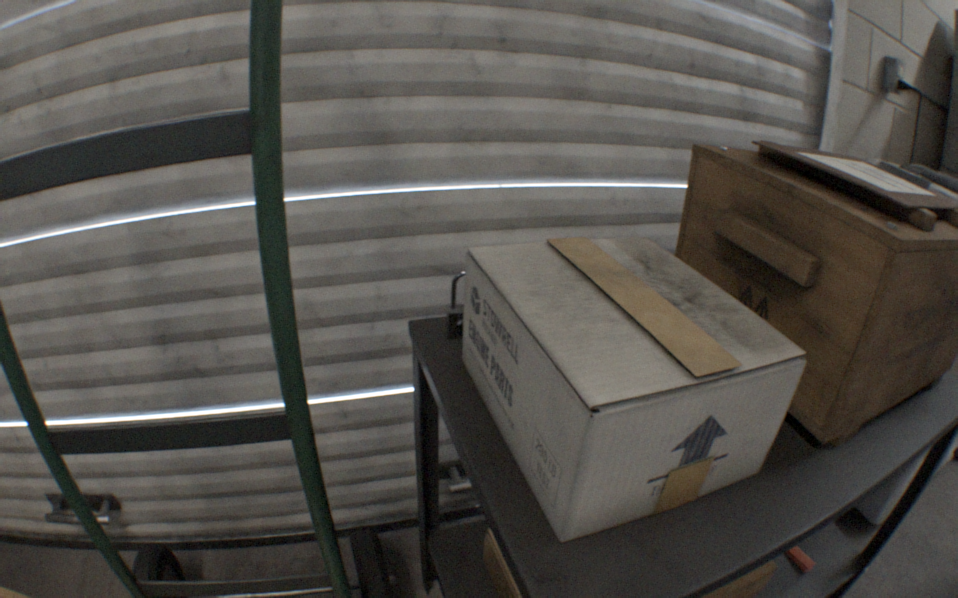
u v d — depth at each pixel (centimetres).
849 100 105.4
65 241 61.2
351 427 93.1
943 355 52.9
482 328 51.9
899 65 99.8
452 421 51.3
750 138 93.6
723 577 34.7
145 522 88.3
